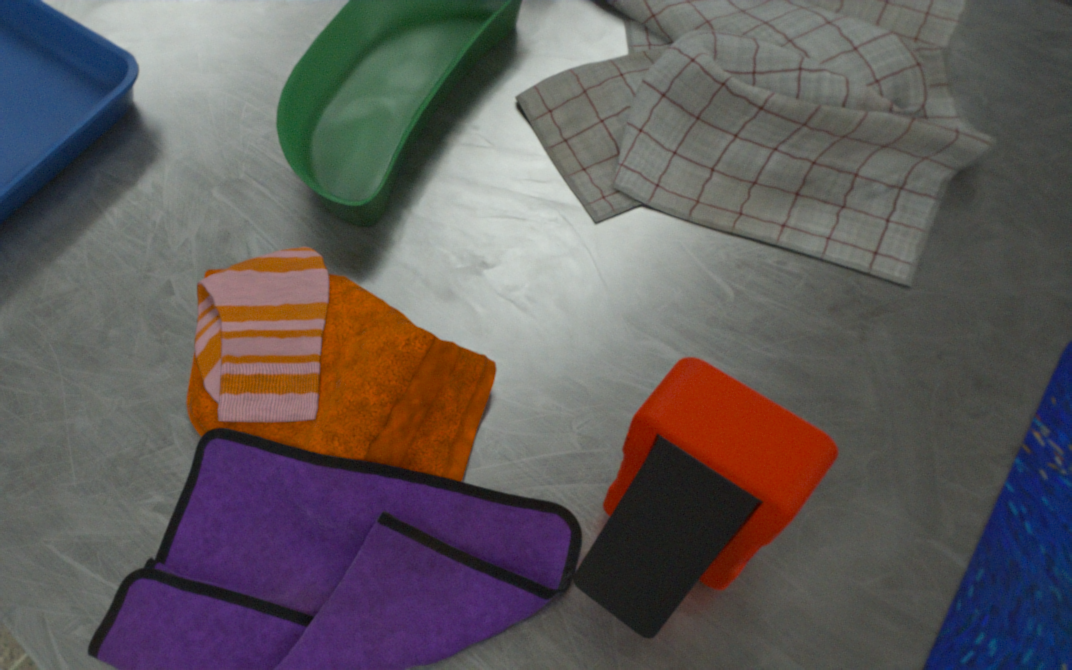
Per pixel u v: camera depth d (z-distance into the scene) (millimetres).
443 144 635
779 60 575
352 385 498
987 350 507
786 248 556
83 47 707
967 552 459
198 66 708
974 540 461
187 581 494
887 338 519
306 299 542
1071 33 601
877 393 505
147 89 704
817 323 530
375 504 500
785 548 473
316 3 722
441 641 467
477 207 605
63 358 597
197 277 612
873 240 548
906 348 515
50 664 501
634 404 523
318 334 528
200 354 539
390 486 501
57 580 524
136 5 754
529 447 520
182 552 518
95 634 495
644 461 387
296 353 532
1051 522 459
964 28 616
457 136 636
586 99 620
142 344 593
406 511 497
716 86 562
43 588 523
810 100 568
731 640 456
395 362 489
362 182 626
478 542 493
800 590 462
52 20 714
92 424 570
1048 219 540
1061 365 496
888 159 565
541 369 542
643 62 627
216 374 538
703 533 381
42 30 736
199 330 548
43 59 734
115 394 578
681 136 591
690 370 379
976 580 451
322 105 662
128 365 587
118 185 662
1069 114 572
